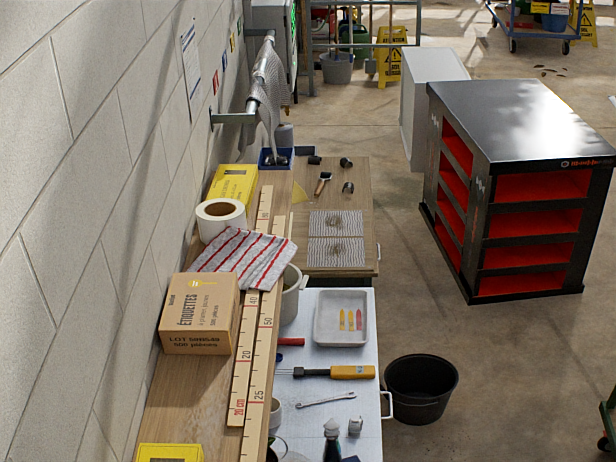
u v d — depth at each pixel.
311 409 2.137
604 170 3.244
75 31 1.069
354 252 2.795
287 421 2.098
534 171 3.191
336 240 2.871
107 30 1.227
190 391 1.500
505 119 3.510
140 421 1.427
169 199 1.737
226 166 2.234
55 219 1.018
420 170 4.929
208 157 2.257
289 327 2.459
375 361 2.306
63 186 1.049
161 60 1.632
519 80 3.956
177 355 1.596
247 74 3.202
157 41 1.587
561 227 3.511
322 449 2.002
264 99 2.449
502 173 3.179
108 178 1.266
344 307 2.535
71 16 1.046
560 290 3.743
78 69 1.094
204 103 2.180
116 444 1.257
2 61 0.824
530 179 3.481
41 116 0.958
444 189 3.951
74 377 1.072
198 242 1.971
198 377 1.536
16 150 0.881
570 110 3.606
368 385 2.216
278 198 2.153
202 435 1.395
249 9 3.021
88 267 1.159
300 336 2.419
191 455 1.294
